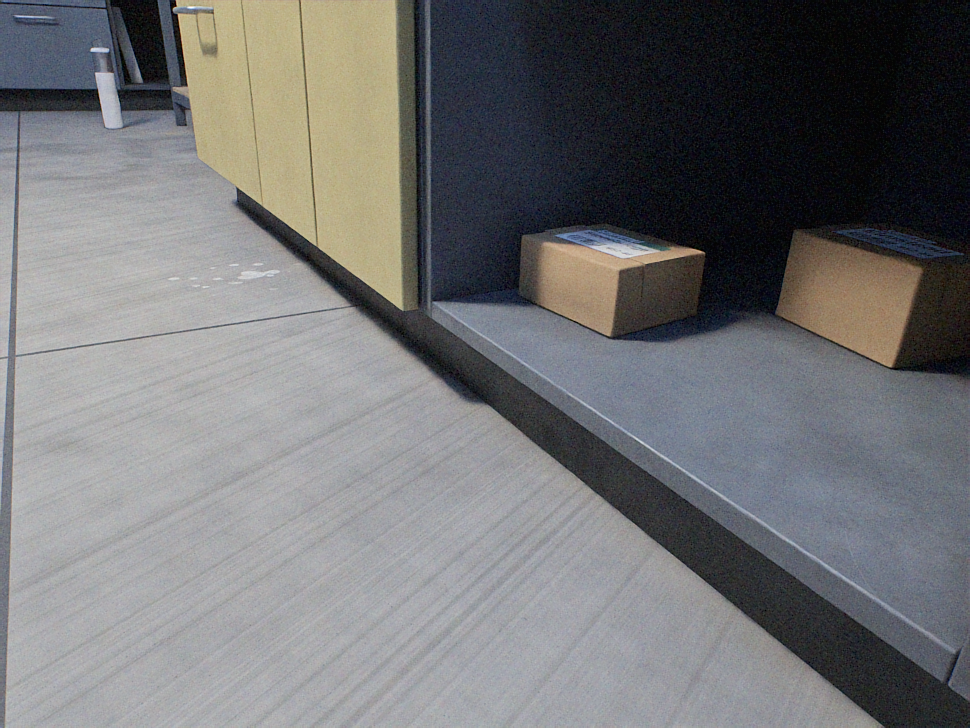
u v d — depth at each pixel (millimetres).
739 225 844
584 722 385
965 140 829
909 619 311
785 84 796
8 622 439
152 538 515
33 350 809
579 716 388
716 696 403
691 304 643
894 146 899
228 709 387
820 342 603
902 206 903
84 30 3036
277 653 422
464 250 670
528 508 560
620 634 443
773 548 367
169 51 2678
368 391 739
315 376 768
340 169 761
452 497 571
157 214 1431
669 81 715
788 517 375
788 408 490
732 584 468
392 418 688
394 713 387
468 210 656
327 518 542
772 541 366
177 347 829
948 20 822
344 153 742
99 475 586
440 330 785
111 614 447
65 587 468
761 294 718
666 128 736
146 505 550
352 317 934
